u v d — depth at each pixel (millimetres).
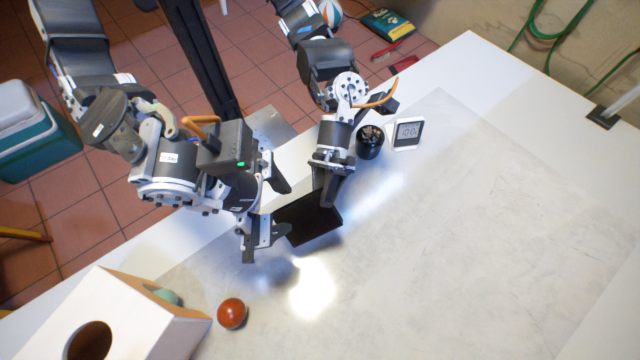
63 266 1319
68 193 1505
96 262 557
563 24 1465
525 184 637
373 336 491
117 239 1382
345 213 603
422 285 532
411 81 803
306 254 561
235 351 480
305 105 1810
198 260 555
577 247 567
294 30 529
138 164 247
